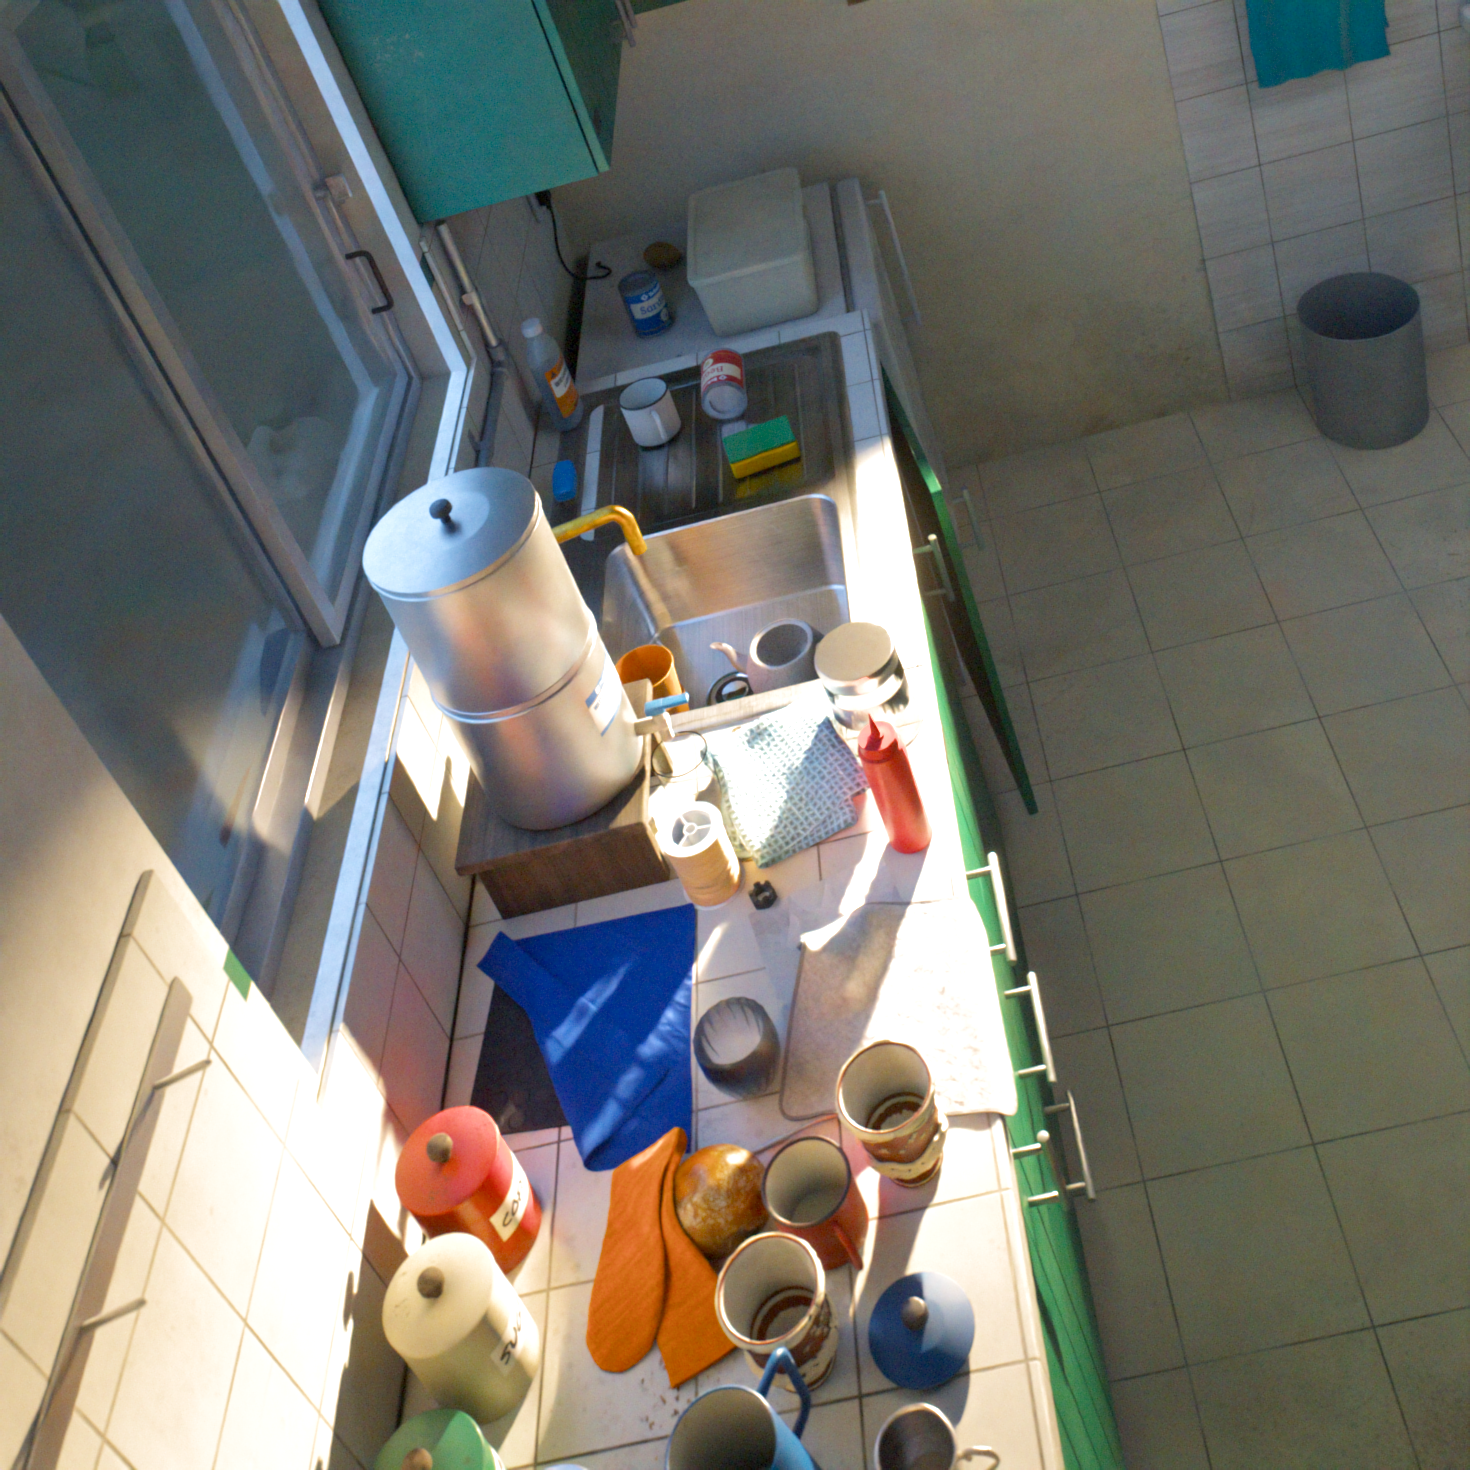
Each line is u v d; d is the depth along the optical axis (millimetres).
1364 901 2763
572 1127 1777
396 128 2541
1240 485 3669
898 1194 1640
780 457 2664
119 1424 1204
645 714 2097
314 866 1863
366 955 1775
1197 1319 2304
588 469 2795
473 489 1908
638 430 2788
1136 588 3491
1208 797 3012
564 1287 1649
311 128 2462
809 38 3417
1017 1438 1437
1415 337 3543
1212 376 3883
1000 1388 1473
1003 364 3832
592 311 3329
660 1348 1572
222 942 1525
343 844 1880
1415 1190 2370
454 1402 1538
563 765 1931
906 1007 1804
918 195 3607
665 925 1978
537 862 2003
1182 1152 2499
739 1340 1448
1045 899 2924
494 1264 1553
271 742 1960
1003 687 3358
